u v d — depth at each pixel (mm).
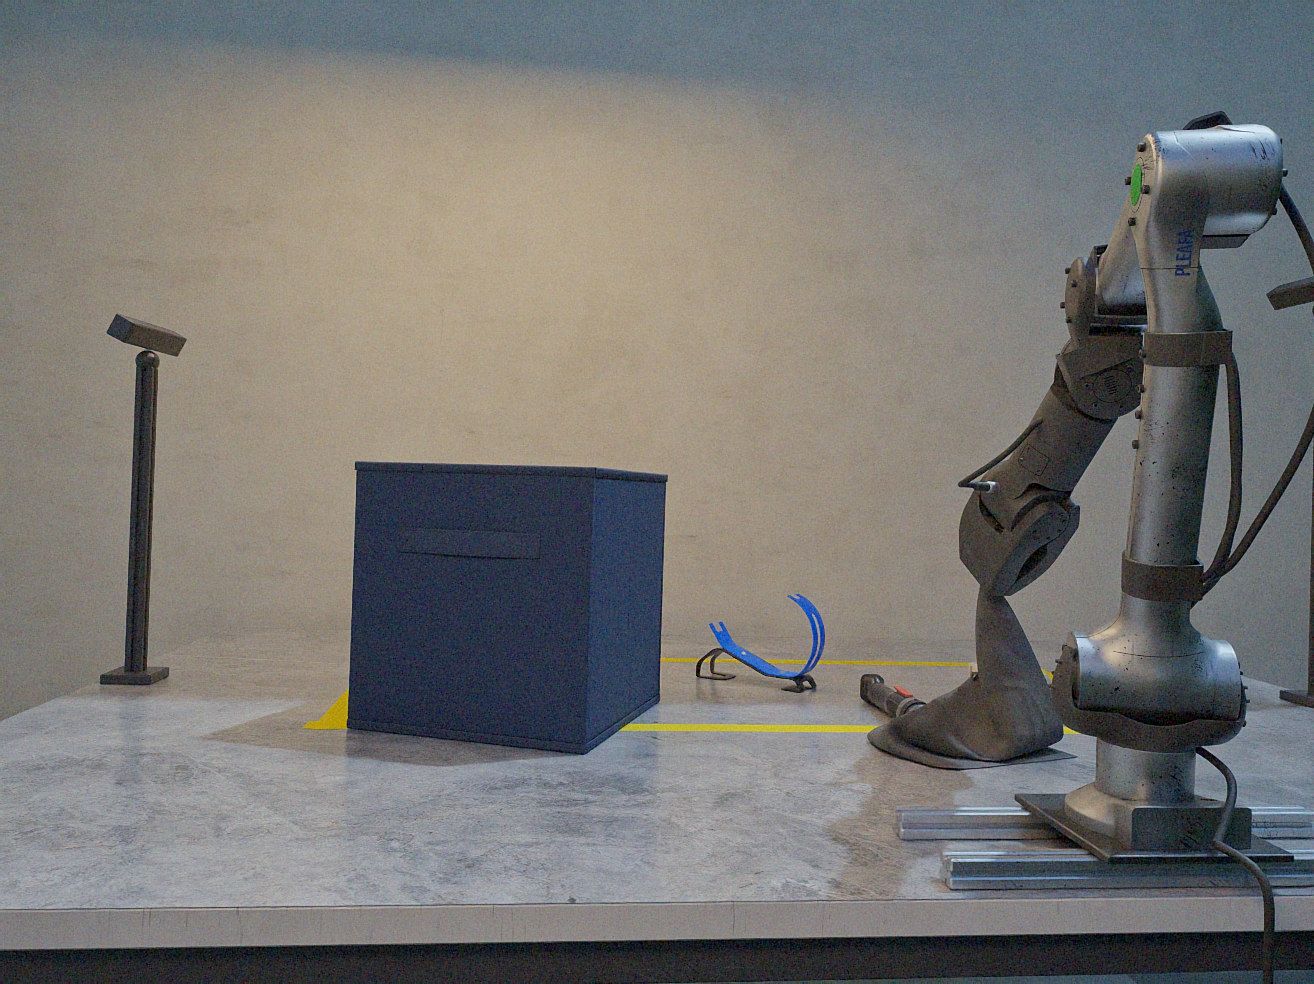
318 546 1759
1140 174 619
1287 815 761
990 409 1889
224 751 912
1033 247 1902
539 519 956
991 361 1890
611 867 660
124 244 1729
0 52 1712
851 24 1869
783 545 1844
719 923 610
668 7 1833
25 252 1713
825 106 1862
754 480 1841
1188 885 655
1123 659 688
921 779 893
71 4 1724
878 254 1870
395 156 1779
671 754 951
